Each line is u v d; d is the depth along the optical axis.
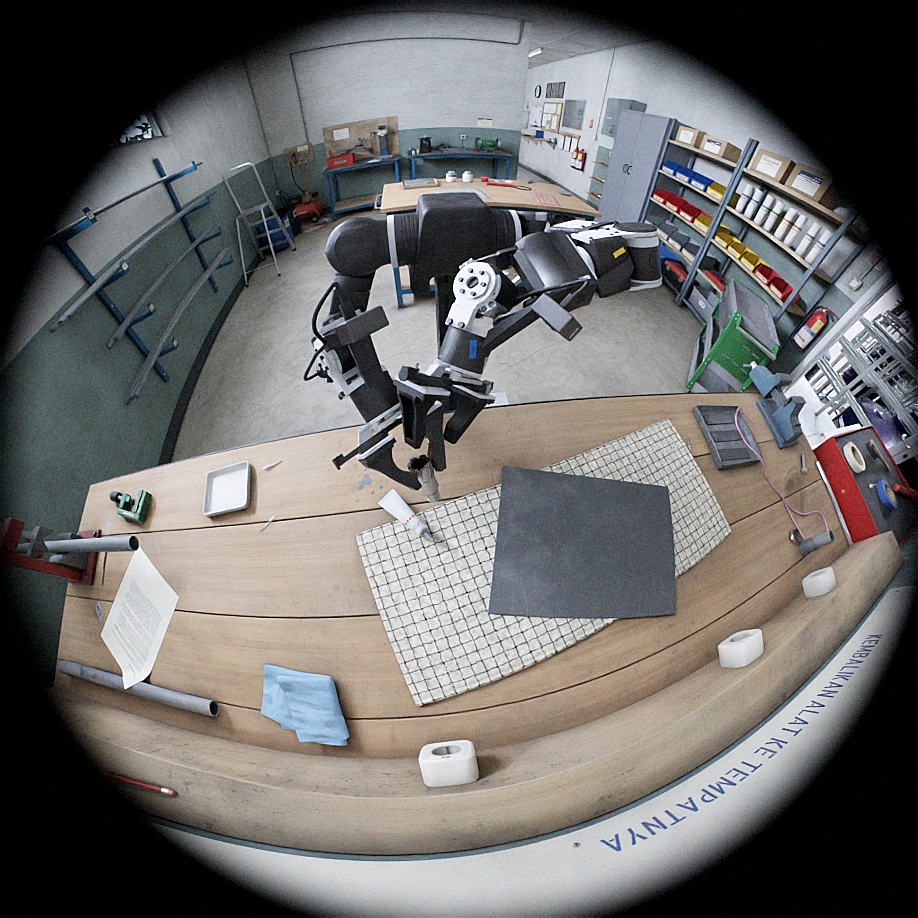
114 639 0.356
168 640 0.386
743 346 1.266
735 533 0.512
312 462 0.576
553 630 0.445
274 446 0.591
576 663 0.422
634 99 1.759
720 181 1.489
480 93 2.116
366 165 2.597
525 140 4.546
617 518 0.526
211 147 1.296
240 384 1.831
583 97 2.440
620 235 0.273
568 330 0.292
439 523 0.524
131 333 1.073
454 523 0.525
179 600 0.430
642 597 0.460
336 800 0.212
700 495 0.549
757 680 0.258
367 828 0.195
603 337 2.055
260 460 0.576
